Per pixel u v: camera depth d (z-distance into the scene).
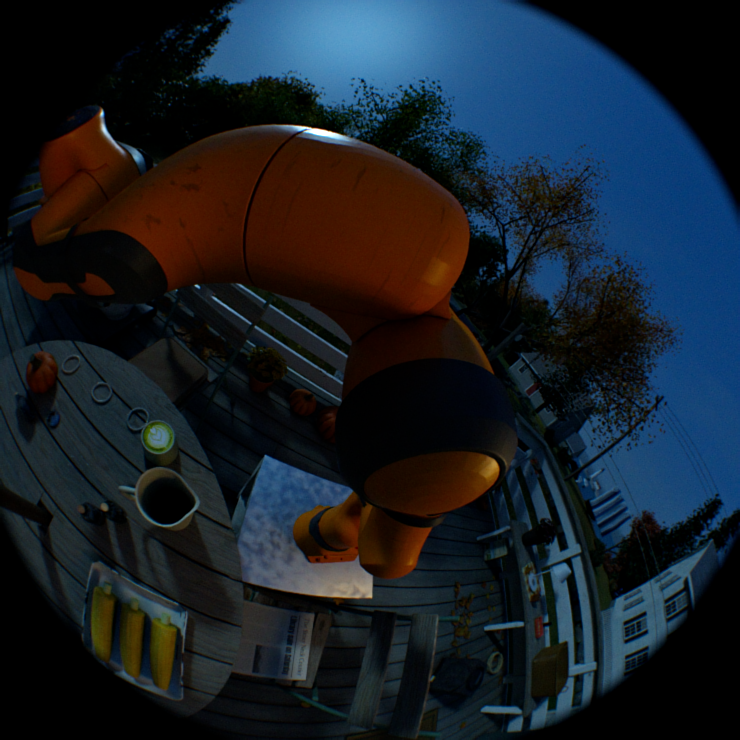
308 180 0.067
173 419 0.422
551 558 1.175
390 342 0.120
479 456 0.080
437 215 0.082
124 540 0.166
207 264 0.090
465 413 0.078
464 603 1.075
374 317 0.137
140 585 0.126
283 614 0.384
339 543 0.390
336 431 0.113
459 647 0.711
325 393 1.917
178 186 0.053
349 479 0.100
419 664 0.215
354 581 0.472
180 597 0.170
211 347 1.419
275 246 0.082
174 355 0.709
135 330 0.994
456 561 1.398
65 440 0.155
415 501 0.088
